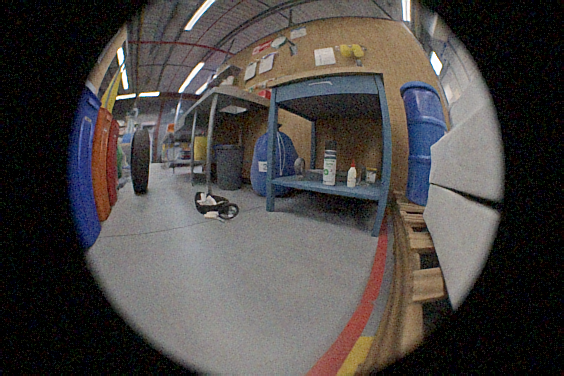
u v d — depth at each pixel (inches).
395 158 35.04
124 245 5.63
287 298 9.87
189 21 23.28
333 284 11.53
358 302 7.53
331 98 26.49
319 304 8.65
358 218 30.01
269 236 23.12
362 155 41.81
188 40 60.61
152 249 10.39
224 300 8.12
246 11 45.68
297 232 24.95
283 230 25.58
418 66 18.32
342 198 47.26
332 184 29.42
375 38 26.23
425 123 14.97
